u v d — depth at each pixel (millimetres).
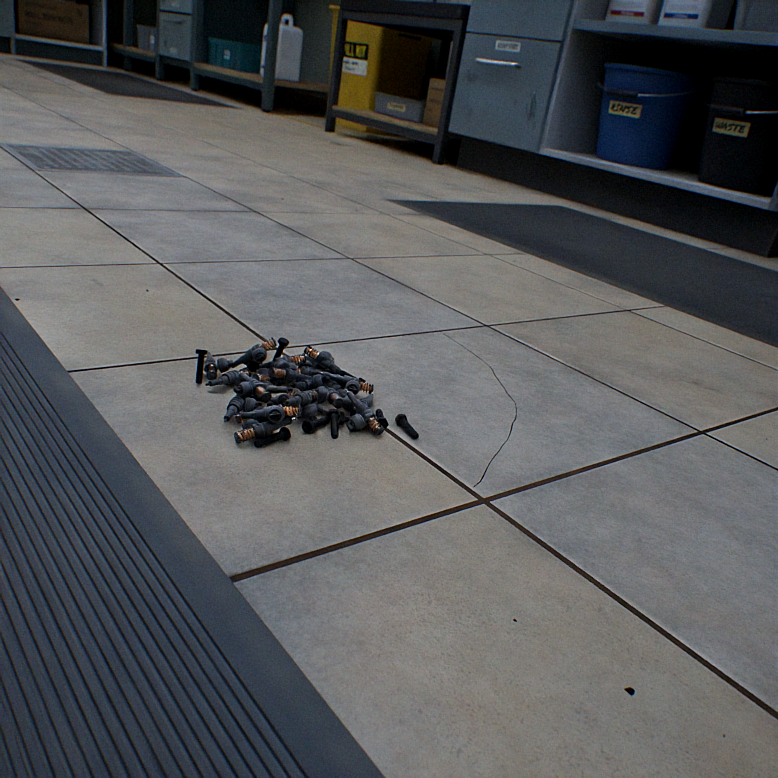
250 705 328
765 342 1046
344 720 334
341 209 1475
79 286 812
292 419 565
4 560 388
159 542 422
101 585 383
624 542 508
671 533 529
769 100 1733
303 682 348
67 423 528
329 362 668
